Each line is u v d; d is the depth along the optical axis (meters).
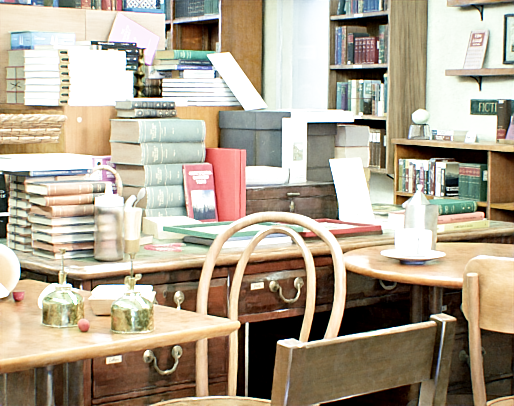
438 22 7.167
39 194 3.130
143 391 3.170
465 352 3.988
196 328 2.399
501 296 2.709
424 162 6.747
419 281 3.026
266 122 4.227
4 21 4.383
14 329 2.366
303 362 1.856
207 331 2.415
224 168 3.876
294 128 4.090
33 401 3.211
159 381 3.203
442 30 7.136
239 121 4.264
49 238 3.129
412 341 2.035
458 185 6.475
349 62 7.567
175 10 9.624
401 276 3.054
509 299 2.698
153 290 3.164
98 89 4.075
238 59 8.967
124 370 3.128
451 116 7.087
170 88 4.410
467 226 3.949
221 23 8.881
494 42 6.721
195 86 4.298
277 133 4.270
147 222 3.709
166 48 9.967
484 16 6.791
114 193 3.939
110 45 4.362
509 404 2.998
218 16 8.915
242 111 4.249
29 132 3.639
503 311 2.708
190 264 3.202
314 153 4.382
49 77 4.007
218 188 3.904
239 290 3.354
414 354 2.045
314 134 4.369
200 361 3.045
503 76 6.663
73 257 3.158
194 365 3.274
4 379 3.330
